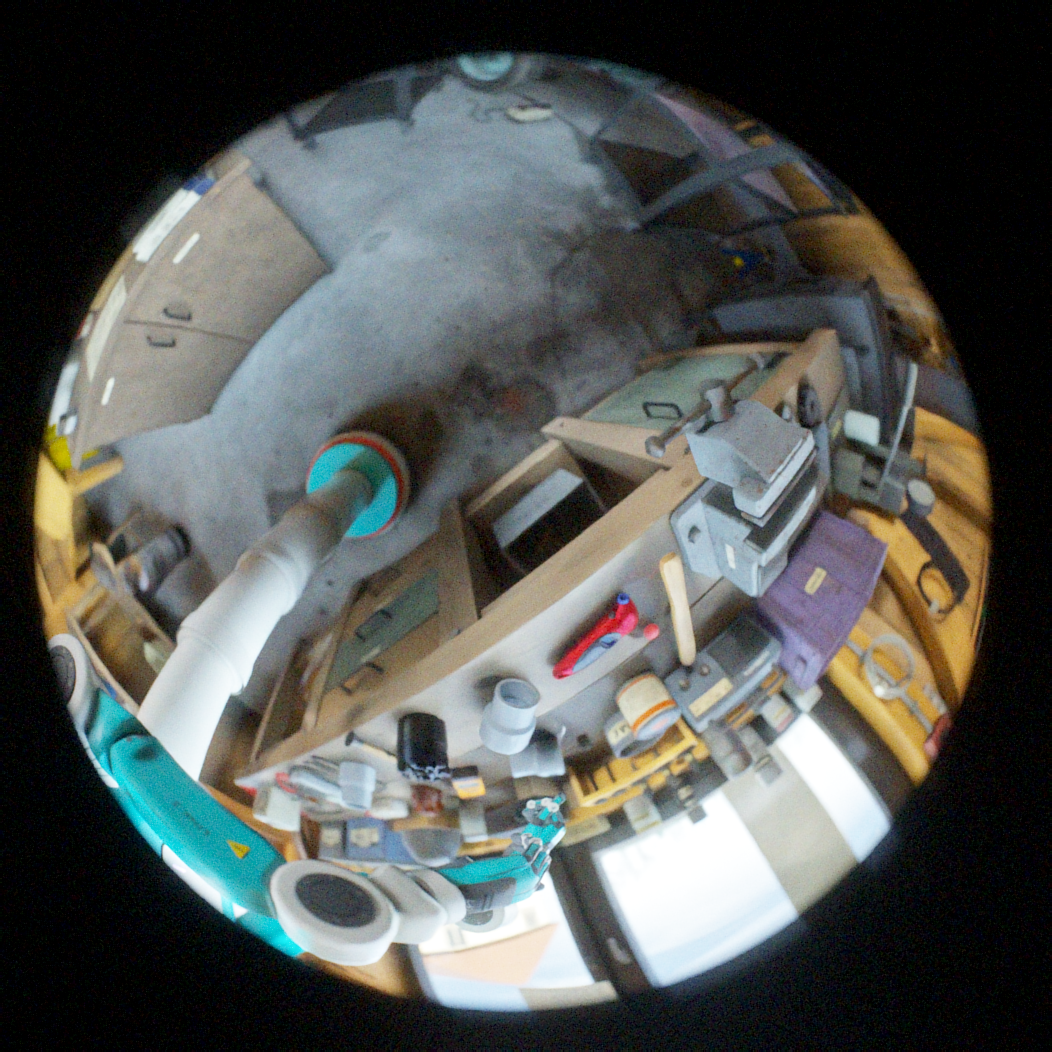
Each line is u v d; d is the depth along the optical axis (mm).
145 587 539
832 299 294
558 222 757
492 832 454
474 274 818
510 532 871
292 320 715
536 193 672
